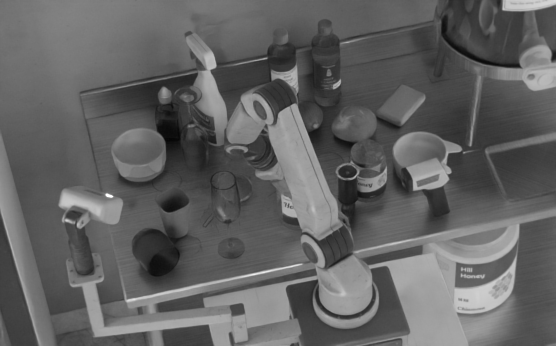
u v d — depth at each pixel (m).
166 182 3.326
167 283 3.134
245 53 3.456
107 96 3.433
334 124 3.365
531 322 3.703
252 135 2.817
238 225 3.230
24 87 3.374
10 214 3.090
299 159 2.664
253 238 3.204
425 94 3.468
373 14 3.461
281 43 3.298
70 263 2.635
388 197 3.261
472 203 3.237
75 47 3.324
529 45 3.114
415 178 3.097
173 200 3.201
